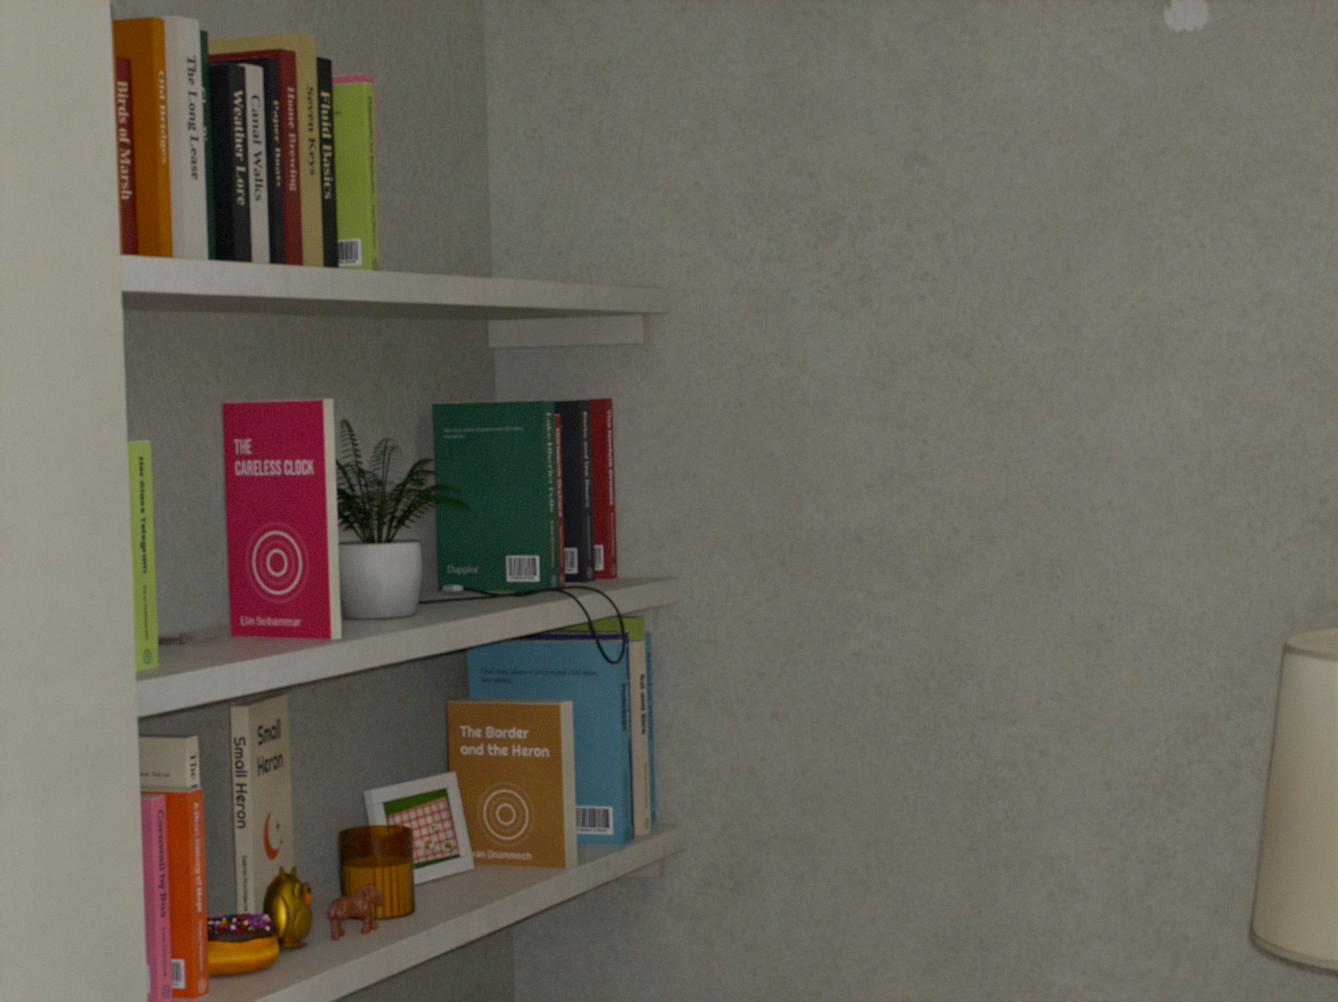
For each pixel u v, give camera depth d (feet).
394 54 10.463
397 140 10.476
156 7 8.967
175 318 9.046
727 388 10.836
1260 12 9.970
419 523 10.602
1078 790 10.366
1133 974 10.319
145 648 7.748
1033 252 10.335
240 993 8.064
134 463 7.709
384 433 10.352
